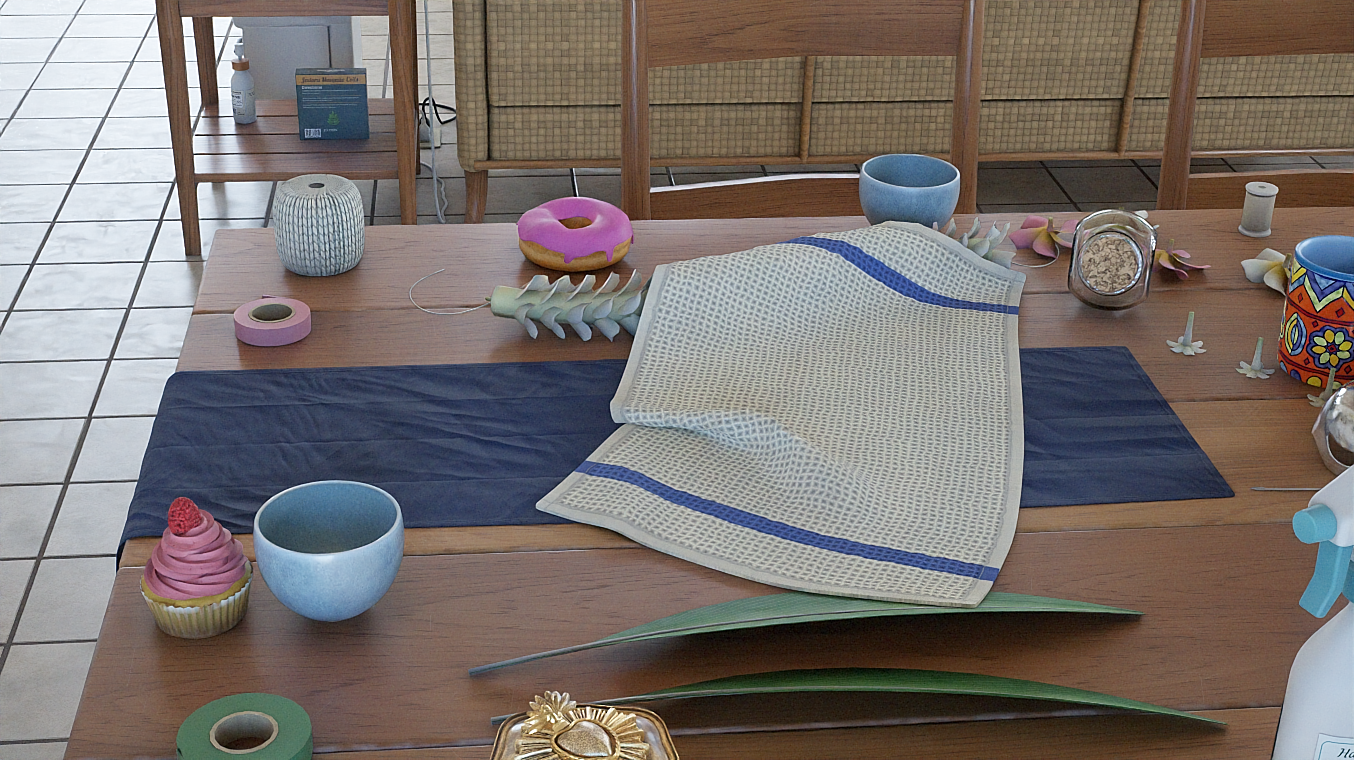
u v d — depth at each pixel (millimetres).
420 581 1183
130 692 1074
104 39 4674
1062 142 3539
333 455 1321
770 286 1521
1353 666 920
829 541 1231
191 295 3337
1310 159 4098
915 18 1962
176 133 3380
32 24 4774
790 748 1042
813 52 1971
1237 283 1628
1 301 3296
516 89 3364
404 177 3466
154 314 3264
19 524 2642
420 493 1278
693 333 1482
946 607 1148
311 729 1025
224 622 1123
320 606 1105
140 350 3137
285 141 3589
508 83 3356
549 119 3410
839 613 1137
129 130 4090
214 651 1111
